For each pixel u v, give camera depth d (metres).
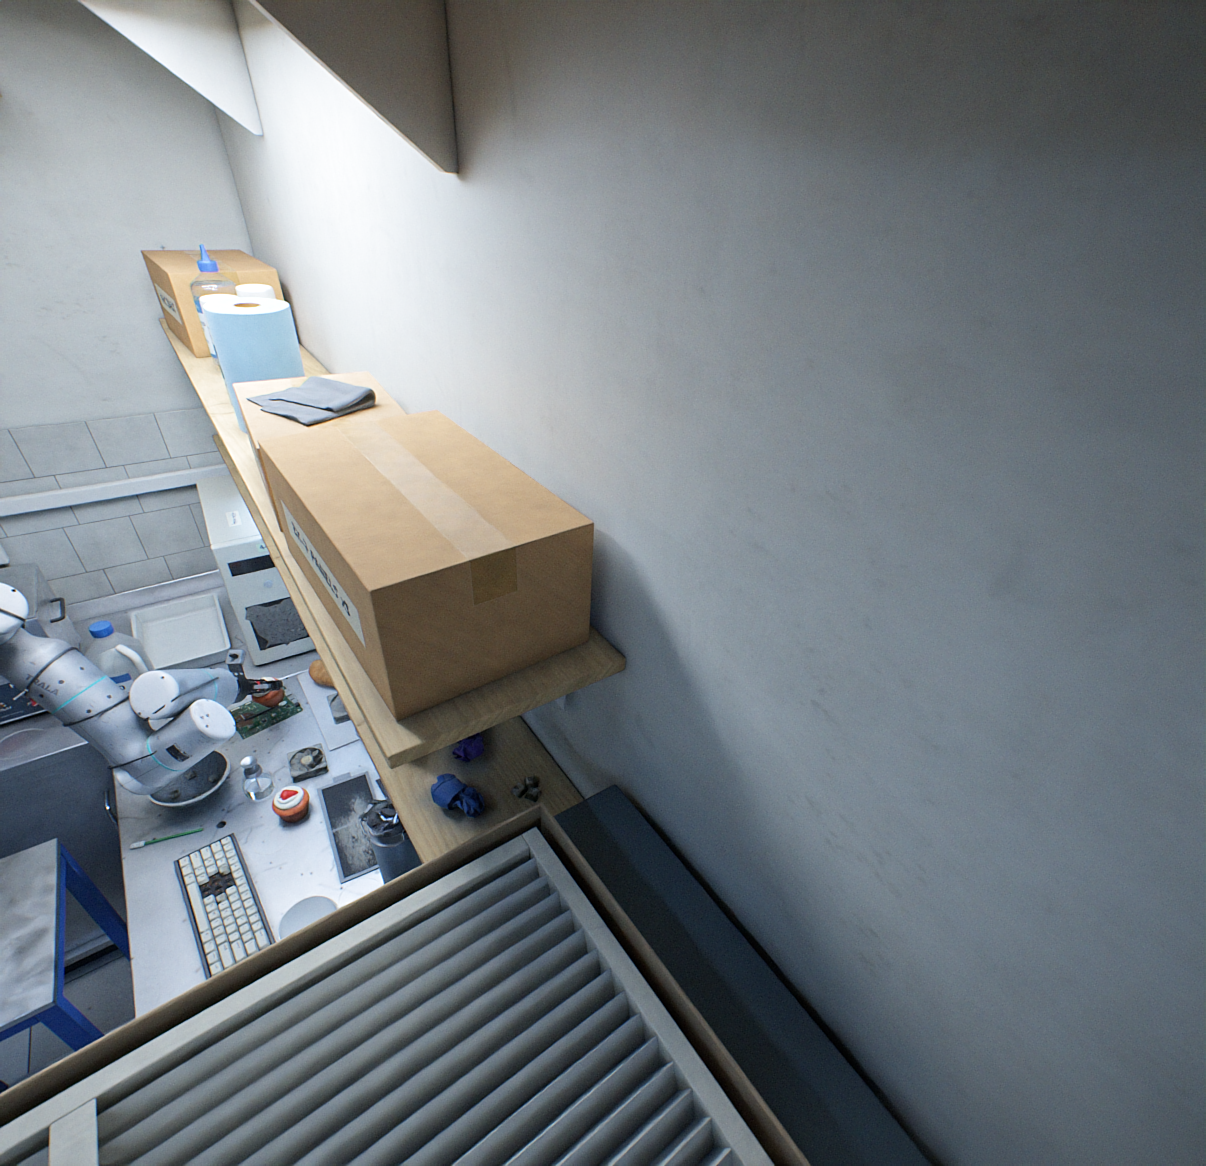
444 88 0.622
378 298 0.995
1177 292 0.244
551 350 0.625
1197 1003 0.317
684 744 0.647
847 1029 0.565
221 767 1.482
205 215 1.613
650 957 0.561
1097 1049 0.370
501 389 0.741
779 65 0.345
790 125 0.350
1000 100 0.271
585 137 0.490
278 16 0.534
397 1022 0.515
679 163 0.422
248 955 1.158
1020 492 0.310
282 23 0.537
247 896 1.241
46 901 1.234
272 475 0.715
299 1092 0.479
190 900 1.234
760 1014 0.578
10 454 1.631
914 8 0.287
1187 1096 0.337
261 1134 0.469
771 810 0.559
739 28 0.358
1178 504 0.262
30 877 1.270
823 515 0.415
